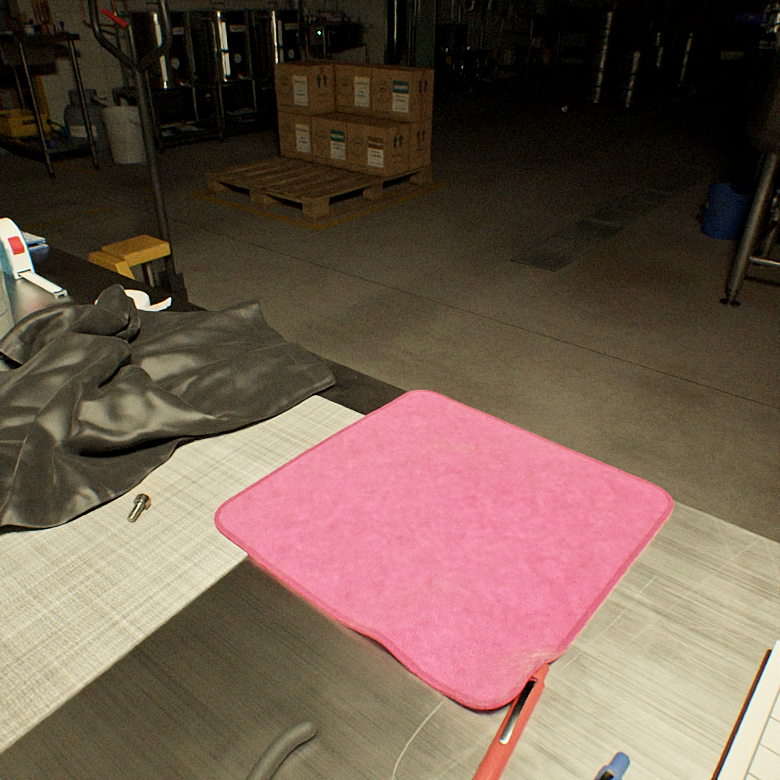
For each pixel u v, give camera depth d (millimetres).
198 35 5643
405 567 388
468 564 391
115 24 5486
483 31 8693
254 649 342
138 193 4412
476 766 292
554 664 336
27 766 289
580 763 293
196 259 3364
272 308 2865
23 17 4935
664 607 369
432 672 329
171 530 413
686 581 385
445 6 8795
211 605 365
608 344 2618
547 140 6182
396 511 430
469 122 6963
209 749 296
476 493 446
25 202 4193
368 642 346
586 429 2107
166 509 430
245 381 542
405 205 4258
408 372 2404
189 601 368
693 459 1979
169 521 420
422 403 542
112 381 511
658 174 5085
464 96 8658
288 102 4558
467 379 2366
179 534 411
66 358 528
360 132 4270
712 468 1943
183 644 343
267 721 308
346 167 4465
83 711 311
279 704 316
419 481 456
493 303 2944
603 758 296
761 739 292
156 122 5312
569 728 307
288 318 2781
